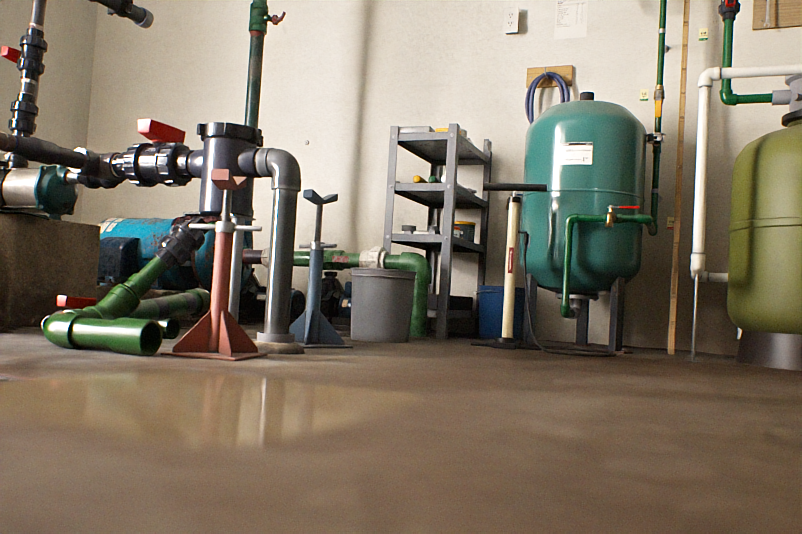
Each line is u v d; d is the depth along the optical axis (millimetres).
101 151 4099
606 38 3041
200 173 1814
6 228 2089
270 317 1699
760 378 1793
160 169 1831
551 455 719
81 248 2306
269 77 3688
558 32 3119
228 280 1541
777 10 2778
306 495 526
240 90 3753
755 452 801
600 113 2498
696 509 552
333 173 3507
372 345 2131
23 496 483
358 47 3499
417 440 754
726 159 2830
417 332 2593
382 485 567
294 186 1714
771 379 1784
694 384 1537
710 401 1251
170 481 541
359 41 3499
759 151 2278
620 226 2485
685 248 2867
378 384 1207
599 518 513
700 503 570
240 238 1775
